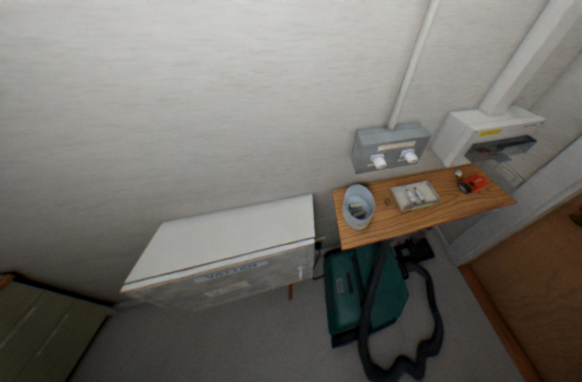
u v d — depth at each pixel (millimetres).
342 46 341
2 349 469
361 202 584
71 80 273
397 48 370
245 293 610
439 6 339
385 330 754
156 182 428
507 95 480
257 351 696
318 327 754
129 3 239
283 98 376
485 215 784
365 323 647
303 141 463
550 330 640
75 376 636
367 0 304
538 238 668
